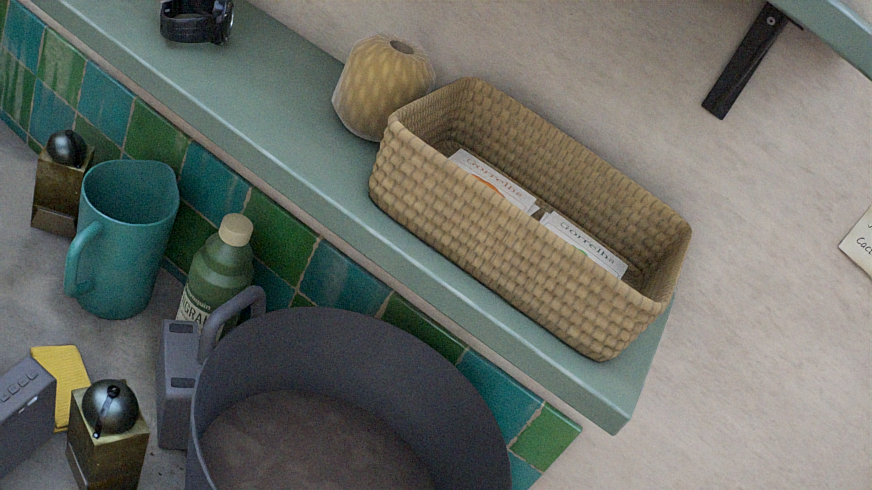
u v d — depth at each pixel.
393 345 0.770
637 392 0.526
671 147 0.617
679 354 0.685
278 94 0.629
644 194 0.622
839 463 0.644
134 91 0.877
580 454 0.781
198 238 0.906
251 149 0.561
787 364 0.637
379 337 0.768
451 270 0.543
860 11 0.499
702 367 0.679
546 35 0.630
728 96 0.550
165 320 0.764
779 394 0.651
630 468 0.759
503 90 0.667
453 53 0.675
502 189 0.633
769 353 0.642
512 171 0.666
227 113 0.574
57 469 0.679
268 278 0.875
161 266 0.961
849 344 0.601
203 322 0.809
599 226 0.648
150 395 0.804
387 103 0.597
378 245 0.541
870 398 0.607
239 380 0.724
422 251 0.546
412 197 0.539
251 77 0.632
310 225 0.827
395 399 0.794
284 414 0.754
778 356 0.639
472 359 0.786
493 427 0.717
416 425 0.789
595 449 0.770
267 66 0.659
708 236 0.631
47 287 0.846
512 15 0.636
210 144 0.851
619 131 0.633
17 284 0.826
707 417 0.696
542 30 0.630
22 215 0.910
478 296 0.533
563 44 0.626
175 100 0.579
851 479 0.643
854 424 0.623
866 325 0.587
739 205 0.608
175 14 0.650
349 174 0.582
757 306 0.632
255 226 0.854
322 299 0.849
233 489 0.661
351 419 0.790
